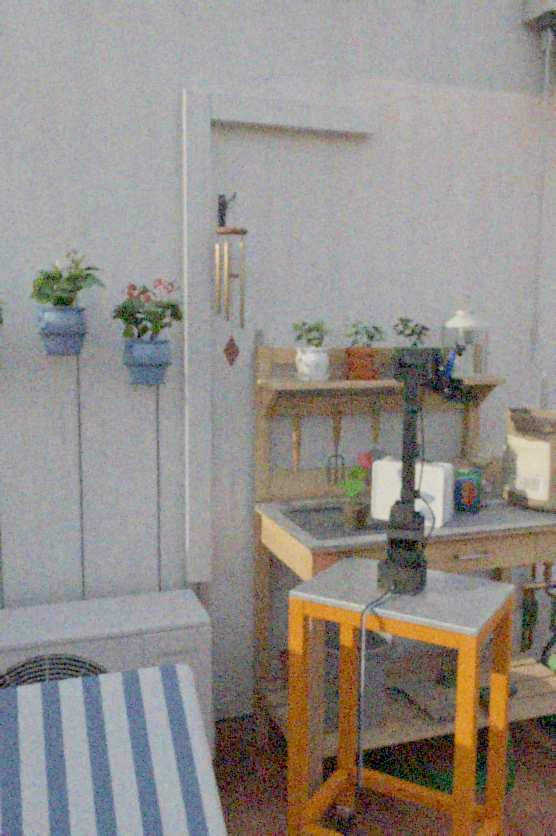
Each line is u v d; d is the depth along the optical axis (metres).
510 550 2.364
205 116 2.381
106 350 2.430
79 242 2.364
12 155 2.273
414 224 2.719
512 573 3.041
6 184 2.278
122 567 2.532
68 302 2.245
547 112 2.837
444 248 2.769
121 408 2.468
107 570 2.518
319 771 2.237
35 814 1.330
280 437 2.655
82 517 2.470
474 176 2.772
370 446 2.771
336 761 2.620
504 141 2.794
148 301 2.327
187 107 2.360
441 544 2.281
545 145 2.731
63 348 2.216
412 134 2.675
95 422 2.447
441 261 2.772
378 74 2.608
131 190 2.395
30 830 1.311
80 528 2.472
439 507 2.299
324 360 2.477
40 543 2.438
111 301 2.417
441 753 2.673
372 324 2.715
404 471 1.910
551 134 2.854
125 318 2.292
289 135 2.535
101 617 2.294
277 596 2.725
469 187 2.771
